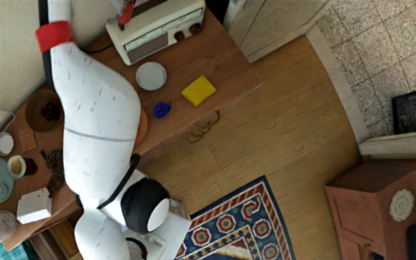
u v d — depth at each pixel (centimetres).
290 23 59.5
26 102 76.8
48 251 148.5
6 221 89.9
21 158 76.2
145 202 35.7
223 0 58.1
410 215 58.0
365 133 86.1
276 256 140.0
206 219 148.3
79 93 23.9
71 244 165.1
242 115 115.1
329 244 122.2
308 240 127.7
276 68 94.5
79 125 26.6
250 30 56.2
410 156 57.8
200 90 57.8
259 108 109.4
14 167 81.8
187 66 56.8
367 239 81.7
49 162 80.8
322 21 69.5
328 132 97.2
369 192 68.2
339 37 69.5
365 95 77.1
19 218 83.1
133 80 63.8
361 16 57.8
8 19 37.4
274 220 132.0
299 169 114.2
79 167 30.6
